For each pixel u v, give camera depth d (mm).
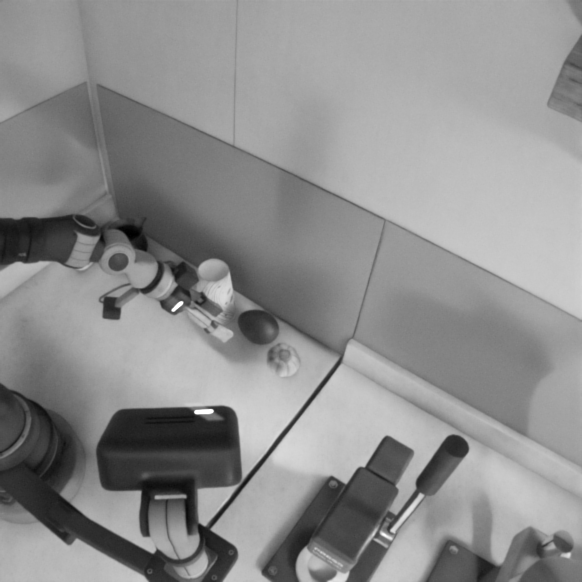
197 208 883
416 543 673
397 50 517
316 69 588
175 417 326
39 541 606
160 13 668
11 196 820
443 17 468
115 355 838
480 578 620
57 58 774
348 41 542
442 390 796
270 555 643
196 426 313
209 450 294
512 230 565
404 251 673
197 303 688
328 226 726
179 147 813
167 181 888
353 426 800
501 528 696
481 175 548
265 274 882
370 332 812
